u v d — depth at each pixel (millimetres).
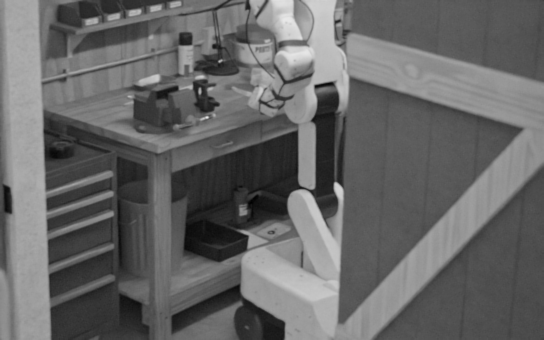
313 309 4592
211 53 5662
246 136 5089
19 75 3662
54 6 4946
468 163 2537
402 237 2723
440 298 2674
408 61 2579
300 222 4830
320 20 4642
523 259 2479
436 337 2707
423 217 2663
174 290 5026
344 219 2853
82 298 4706
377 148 2726
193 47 5627
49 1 4921
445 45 2519
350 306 2898
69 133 5034
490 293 2563
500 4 2394
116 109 5034
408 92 2596
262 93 4629
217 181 5978
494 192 2477
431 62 2531
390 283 2755
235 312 5045
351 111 2764
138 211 5025
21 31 3630
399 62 2598
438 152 2593
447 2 2492
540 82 2360
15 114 3685
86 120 4884
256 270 4856
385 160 2715
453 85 2500
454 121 2542
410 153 2654
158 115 4724
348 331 2894
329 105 4718
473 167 2529
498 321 2563
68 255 4596
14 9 3591
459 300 2633
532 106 2362
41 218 3861
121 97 5197
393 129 2677
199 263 5281
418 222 2677
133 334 5128
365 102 2725
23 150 3741
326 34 4670
